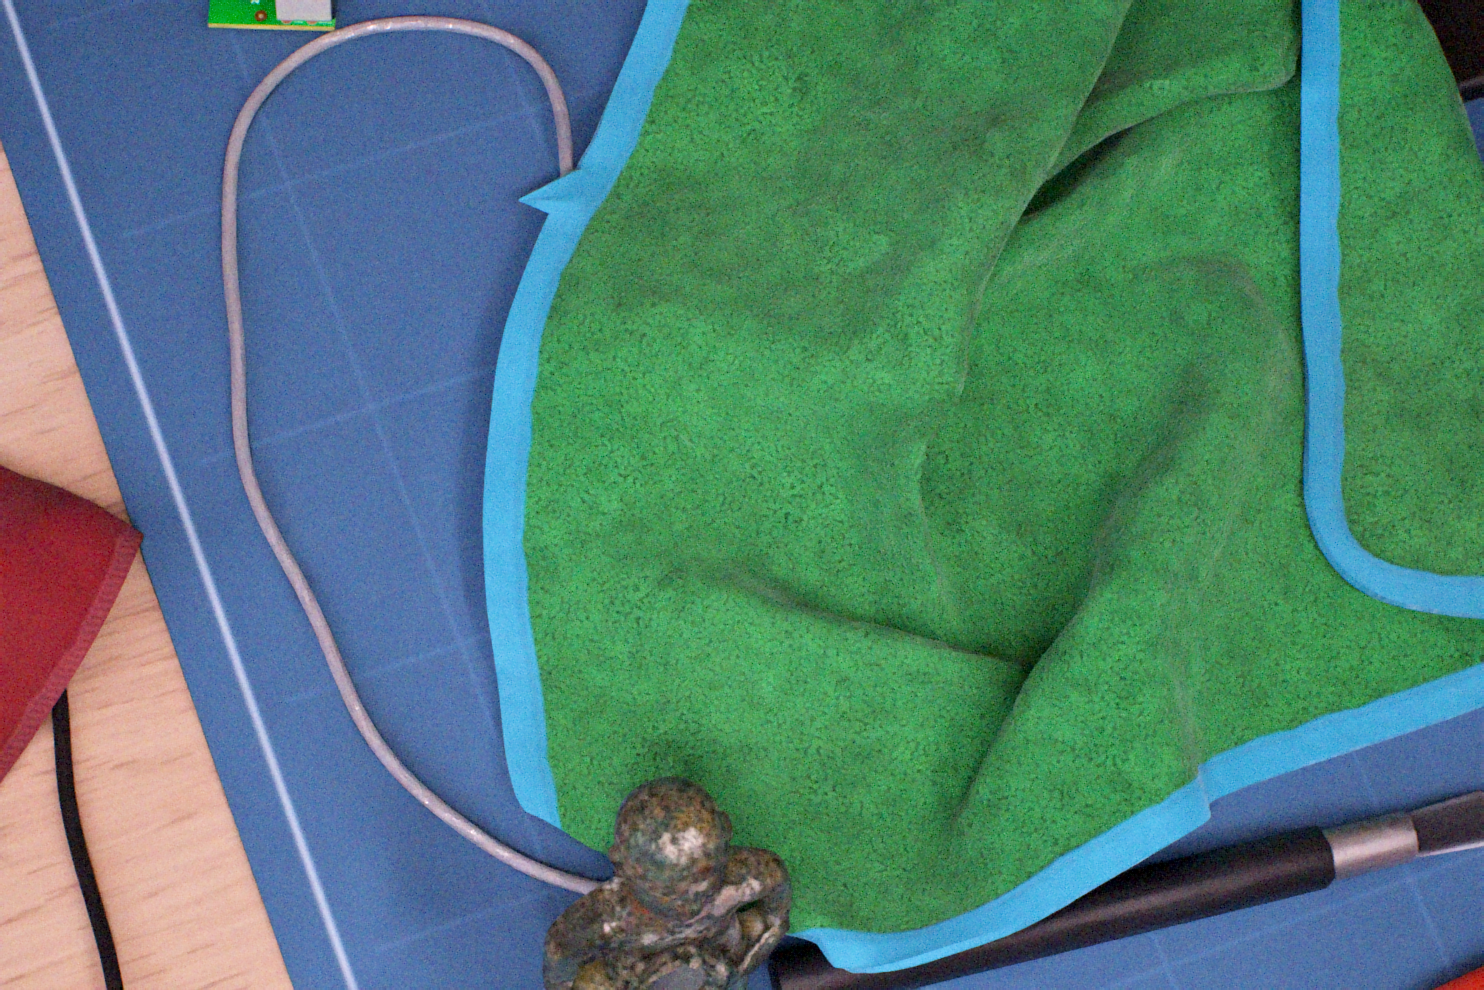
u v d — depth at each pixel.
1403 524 0.710
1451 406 0.717
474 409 0.715
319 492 0.707
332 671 0.693
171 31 0.741
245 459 0.706
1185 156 0.732
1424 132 0.726
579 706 0.692
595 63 0.742
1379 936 0.686
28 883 0.681
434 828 0.685
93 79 0.736
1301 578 0.705
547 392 0.707
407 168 0.732
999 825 0.672
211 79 0.737
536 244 0.719
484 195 0.731
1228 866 0.678
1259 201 0.736
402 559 0.703
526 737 0.689
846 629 0.685
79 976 0.675
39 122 0.733
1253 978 0.682
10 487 0.693
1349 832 0.683
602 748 0.689
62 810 0.683
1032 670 0.678
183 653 0.695
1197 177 0.735
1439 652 0.704
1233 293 0.716
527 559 0.695
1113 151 0.724
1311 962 0.684
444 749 0.691
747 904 0.670
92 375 0.714
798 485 0.708
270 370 0.716
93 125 0.733
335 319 0.720
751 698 0.690
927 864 0.681
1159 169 0.727
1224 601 0.697
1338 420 0.714
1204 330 0.713
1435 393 0.718
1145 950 0.683
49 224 0.725
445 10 0.745
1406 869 0.691
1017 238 0.712
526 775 0.686
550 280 0.715
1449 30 0.741
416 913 0.679
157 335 0.717
